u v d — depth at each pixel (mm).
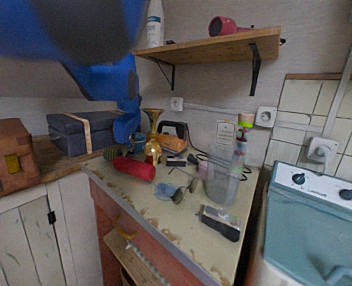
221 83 710
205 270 263
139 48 1019
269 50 478
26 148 443
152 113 570
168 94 930
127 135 572
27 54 83
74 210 658
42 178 519
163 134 793
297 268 259
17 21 64
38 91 856
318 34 483
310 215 385
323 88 494
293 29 518
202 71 760
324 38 477
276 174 520
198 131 840
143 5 91
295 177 484
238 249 304
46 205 563
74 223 670
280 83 568
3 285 504
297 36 515
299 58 522
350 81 455
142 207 392
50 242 601
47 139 864
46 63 775
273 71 575
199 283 296
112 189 453
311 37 494
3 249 486
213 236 327
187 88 835
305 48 508
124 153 712
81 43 75
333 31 462
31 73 767
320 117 511
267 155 636
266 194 483
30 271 563
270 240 307
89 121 697
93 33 71
